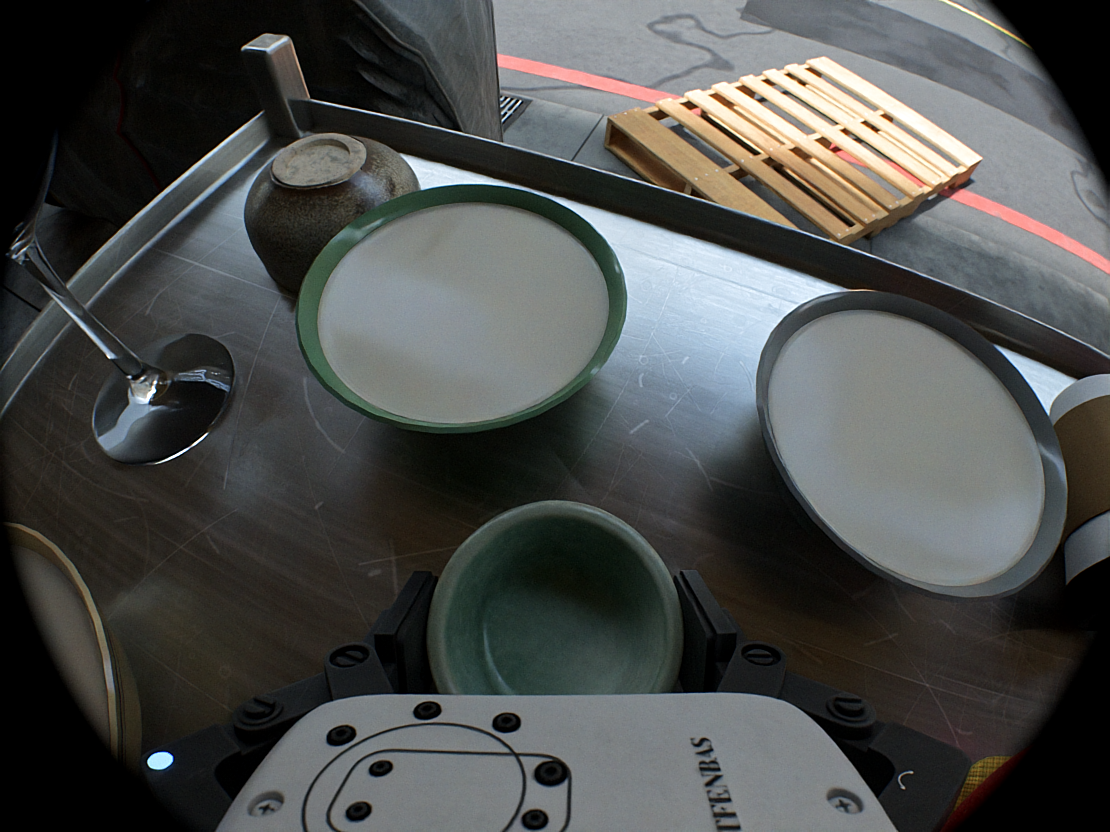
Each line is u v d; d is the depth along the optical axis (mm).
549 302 191
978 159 1662
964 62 2468
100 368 217
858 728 95
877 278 263
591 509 159
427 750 74
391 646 119
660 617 147
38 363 215
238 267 253
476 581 159
